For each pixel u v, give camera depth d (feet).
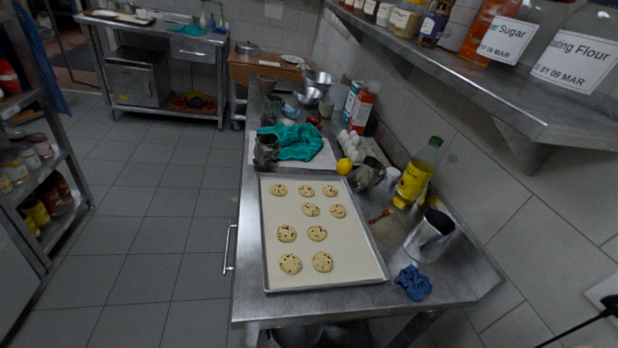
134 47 8.367
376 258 2.410
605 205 1.591
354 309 2.003
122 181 6.415
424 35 2.307
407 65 3.516
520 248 2.062
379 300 2.104
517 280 2.071
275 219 2.542
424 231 2.359
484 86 1.535
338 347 3.867
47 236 4.491
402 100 3.772
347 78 5.821
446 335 2.743
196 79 9.682
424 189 3.067
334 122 4.621
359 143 3.969
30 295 3.834
